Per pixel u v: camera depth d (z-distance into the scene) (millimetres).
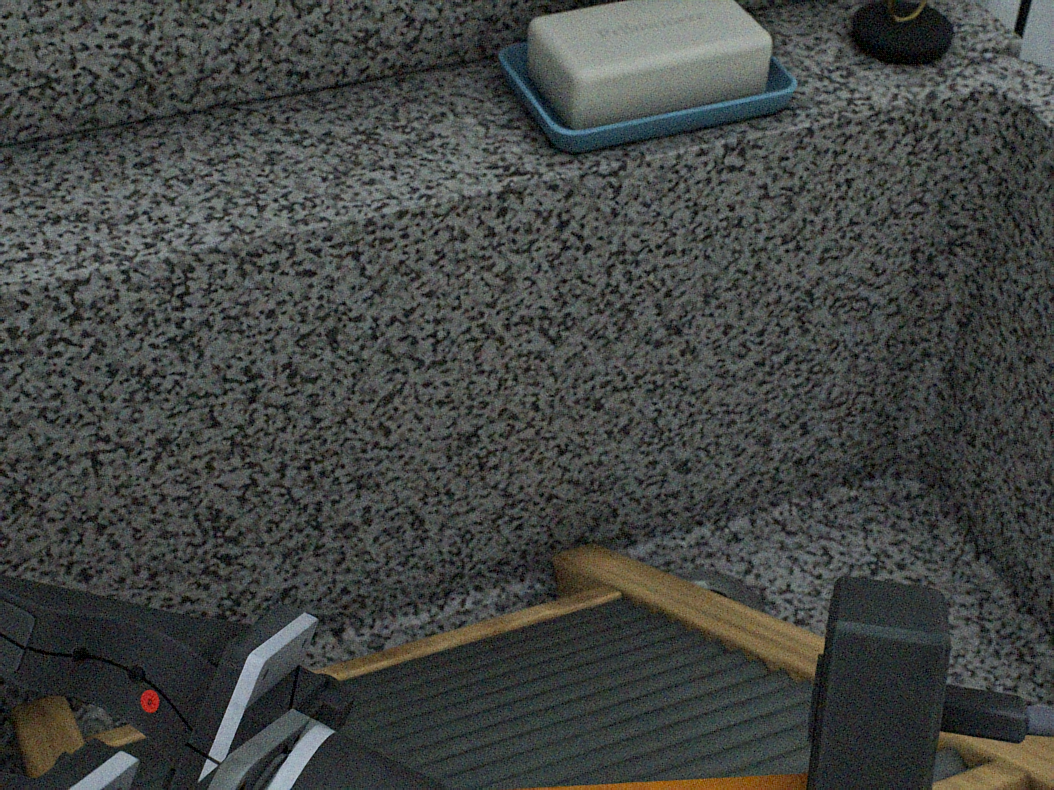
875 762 340
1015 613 1021
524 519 992
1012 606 1024
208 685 431
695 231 916
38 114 849
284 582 945
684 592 880
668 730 708
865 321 1009
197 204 827
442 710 785
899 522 1073
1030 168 937
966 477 1048
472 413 928
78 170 844
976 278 999
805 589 1028
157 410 845
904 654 337
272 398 868
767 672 764
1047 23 1130
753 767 651
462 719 767
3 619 432
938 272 1008
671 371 970
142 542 889
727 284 948
